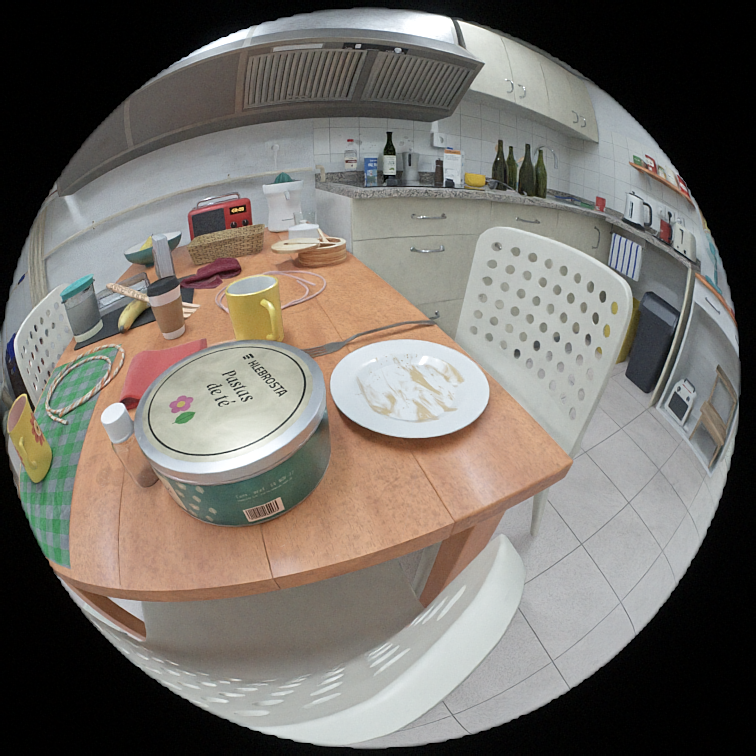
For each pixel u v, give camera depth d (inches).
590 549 34.76
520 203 48.42
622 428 52.97
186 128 36.72
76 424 14.18
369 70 36.14
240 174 52.17
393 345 19.02
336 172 57.87
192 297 27.65
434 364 18.07
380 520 11.13
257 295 17.75
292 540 10.42
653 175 39.84
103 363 19.45
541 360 30.42
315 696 5.21
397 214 45.21
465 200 47.04
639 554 31.16
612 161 55.69
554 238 56.83
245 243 36.56
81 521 9.32
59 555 7.01
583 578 31.38
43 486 9.89
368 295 26.35
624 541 34.06
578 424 24.66
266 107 39.69
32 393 18.52
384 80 39.32
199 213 42.70
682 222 40.18
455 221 48.67
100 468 12.02
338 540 10.49
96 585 7.03
